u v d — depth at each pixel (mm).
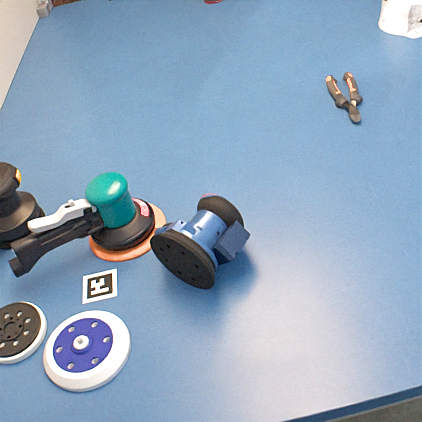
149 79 1501
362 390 781
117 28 1770
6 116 1425
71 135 1329
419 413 1533
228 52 1576
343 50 1531
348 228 1032
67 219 954
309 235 1026
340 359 824
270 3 1803
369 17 1670
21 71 1614
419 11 1542
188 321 895
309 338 857
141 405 777
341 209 1071
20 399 780
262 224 1056
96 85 1503
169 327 887
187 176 1179
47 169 1233
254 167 1185
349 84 1368
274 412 762
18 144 1319
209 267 883
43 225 928
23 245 919
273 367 821
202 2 1859
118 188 978
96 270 991
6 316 899
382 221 1039
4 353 831
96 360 827
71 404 777
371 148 1203
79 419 757
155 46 1646
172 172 1193
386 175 1134
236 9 1791
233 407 771
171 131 1308
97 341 846
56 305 930
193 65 1537
